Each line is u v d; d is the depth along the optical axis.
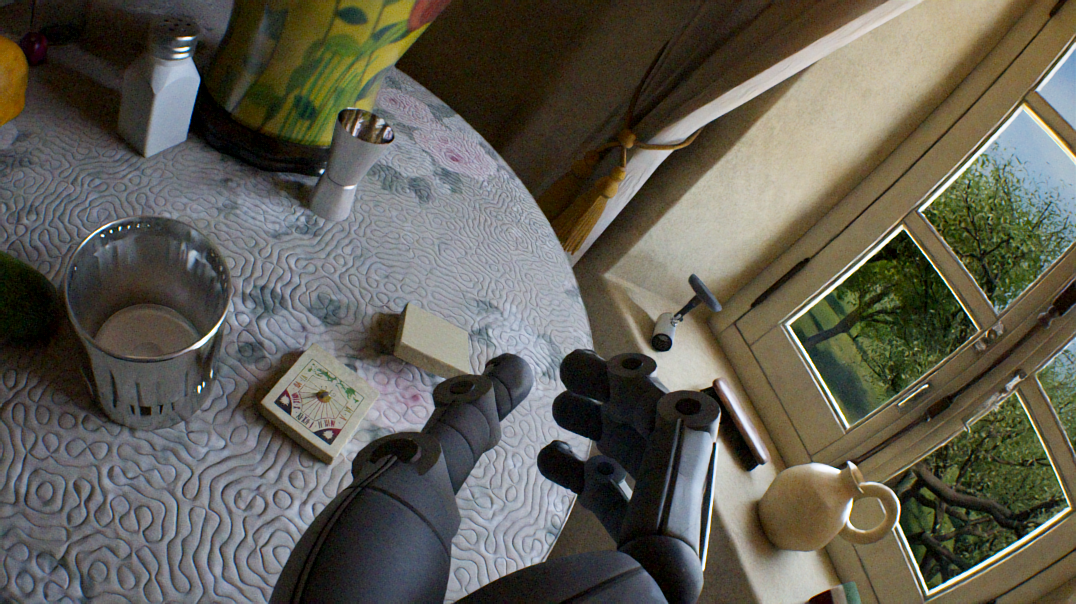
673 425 0.113
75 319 0.126
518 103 1.140
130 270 0.183
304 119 0.324
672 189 0.776
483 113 1.134
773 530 0.655
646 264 0.879
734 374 0.979
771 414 0.909
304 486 0.218
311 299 0.293
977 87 0.605
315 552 0.067
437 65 0.980
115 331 0.186
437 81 1.015
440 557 0.080
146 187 0.247
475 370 0.349
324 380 0.252
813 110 0.664
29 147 0.185
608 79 0.916
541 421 0.357
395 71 0.594
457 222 0.454
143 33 0.318
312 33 0.270
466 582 0.238
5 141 0.170
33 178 0.181
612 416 0.155
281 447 0.222
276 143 0.322
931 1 0.503
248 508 0.191
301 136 0.332
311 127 0.333
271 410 0.220
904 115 0.688
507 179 0.580
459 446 0.117
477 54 0.992
